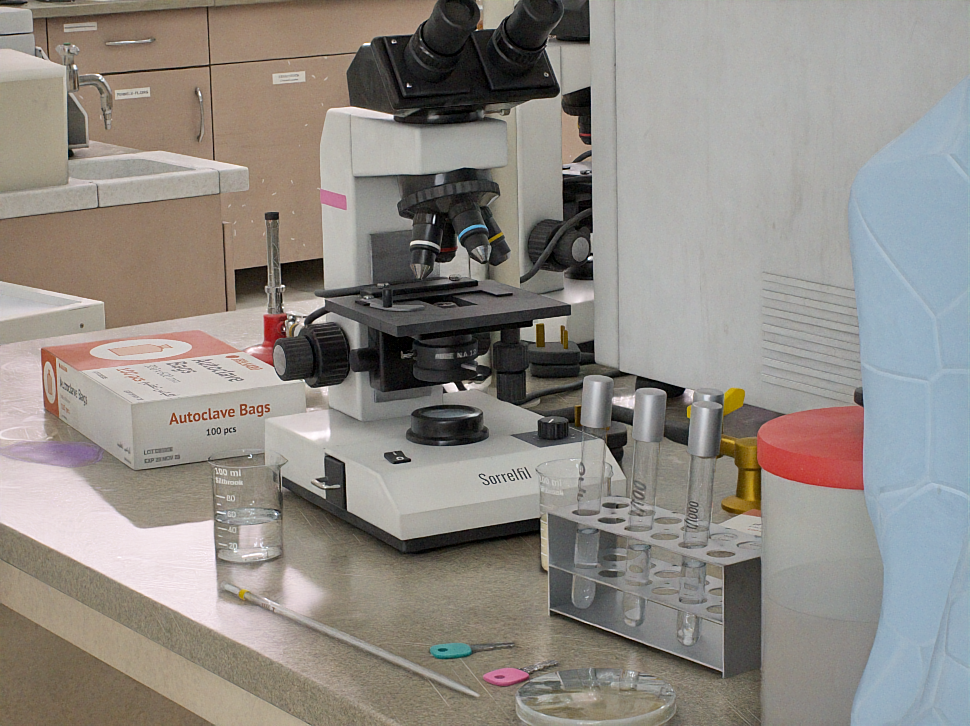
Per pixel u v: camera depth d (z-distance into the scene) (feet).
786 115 6.489
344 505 5.950
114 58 22.830
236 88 23.607
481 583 5.534
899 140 3.801
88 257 11.928
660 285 7.022
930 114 3.773
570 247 7.735
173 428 6.607
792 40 6.429
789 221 6.537
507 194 7.094
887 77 6.163
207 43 23.353
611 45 7.053
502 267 7.136
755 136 6.601
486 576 5.585
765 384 6.709
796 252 6.532
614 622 5.188
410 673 4.956
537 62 5.833
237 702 5.663
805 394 6.581
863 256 3.872
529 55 5.725
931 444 3.921
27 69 11.672
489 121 5.876
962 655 3.670
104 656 6.224
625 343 7.193
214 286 12.349
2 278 11.689
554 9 5.668
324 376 6.236
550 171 7.862
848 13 6.244
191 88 23.333
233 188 12.306
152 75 23.079
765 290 6.648
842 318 6.421
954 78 5.976
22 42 12.726
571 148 25.983
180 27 23.165
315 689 4.912
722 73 6.675
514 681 4.878
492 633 5.190
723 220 6.757
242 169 12.320
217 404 6.649
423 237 5.867
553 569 5.283
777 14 6.462
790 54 6.443
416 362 6.096
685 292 6.935
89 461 6.691
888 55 6.149
